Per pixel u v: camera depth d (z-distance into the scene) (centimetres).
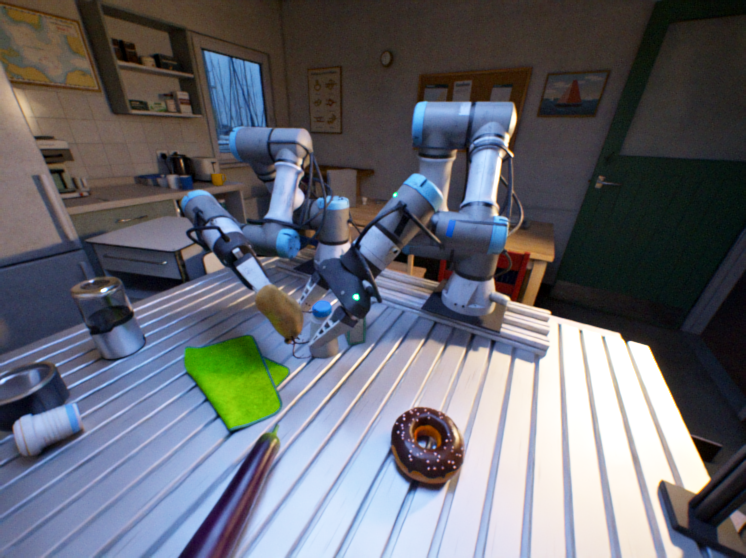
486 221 45.4
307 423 45.8
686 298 215.5
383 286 83.3
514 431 44.9
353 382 52.9
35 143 139.7
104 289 51.1
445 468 36.3
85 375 52.6
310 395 50.0
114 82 196.6
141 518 34.4
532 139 238.7
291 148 59.4
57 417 40.1
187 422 44.7
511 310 72.8
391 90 279.8
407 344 62.9
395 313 73.7
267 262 100.6
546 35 211.5
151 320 68.1
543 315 69.4
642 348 64.0
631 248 221.9
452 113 50.9
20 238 143.1
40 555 30.5
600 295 244.1
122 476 37.6
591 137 220.0
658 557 32.7
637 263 223.3
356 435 43.6
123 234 130.7
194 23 241.5
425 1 240.1
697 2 165.8
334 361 58.1
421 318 72.0
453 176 280.8
